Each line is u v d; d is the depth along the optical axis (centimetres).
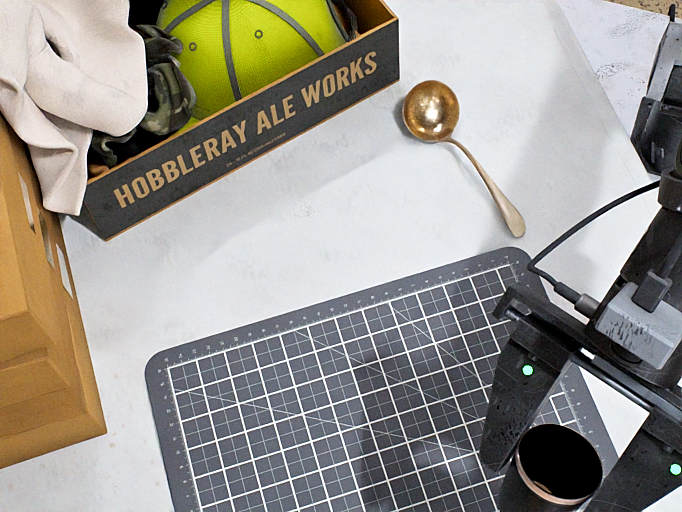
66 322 84.1
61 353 76.3
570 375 87.2
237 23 92.5
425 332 89.7
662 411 53.9
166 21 94.0
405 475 84.0
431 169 97.8
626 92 109.3
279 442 85.9
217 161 95.9
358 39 93.5
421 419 86.1
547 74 102.2
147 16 108.0
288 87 93.2
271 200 97.2
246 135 95.3
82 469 86.0
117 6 86.7
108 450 86.7
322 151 99.4
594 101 100.4
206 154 94.1
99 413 86.0
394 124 100.4
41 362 71.8
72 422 82.9
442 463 84.3
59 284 85.4
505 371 57.5
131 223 96.0
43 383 74.8
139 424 87.6
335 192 97.2
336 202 96.7
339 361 88.9
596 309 56.1
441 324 90.0
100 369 90.1
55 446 86.1
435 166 97.9
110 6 86.9
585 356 57.3
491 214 95.2
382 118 100.8
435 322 90.1
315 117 99.4
